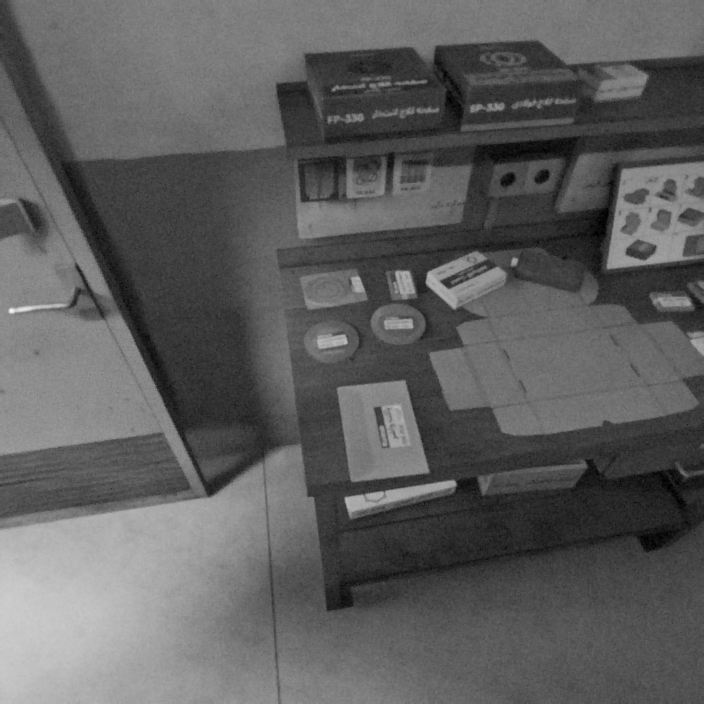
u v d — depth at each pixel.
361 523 1.520
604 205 1.290
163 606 1.568
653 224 1.241
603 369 1.065
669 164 1.184
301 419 0.983
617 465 1.098
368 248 1.288
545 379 1.047
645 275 1.275
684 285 1.249
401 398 1.014
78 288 1.023
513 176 1.174
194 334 1.427
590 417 0.984
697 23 1.018
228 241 1.216
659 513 1.542
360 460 0.920
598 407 0.999
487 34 0.967
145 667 1.459
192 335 1.429
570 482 1.550
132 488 1.832
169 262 1.232
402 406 1.001
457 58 0.876
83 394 1.276
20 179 0.849
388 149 0.848
